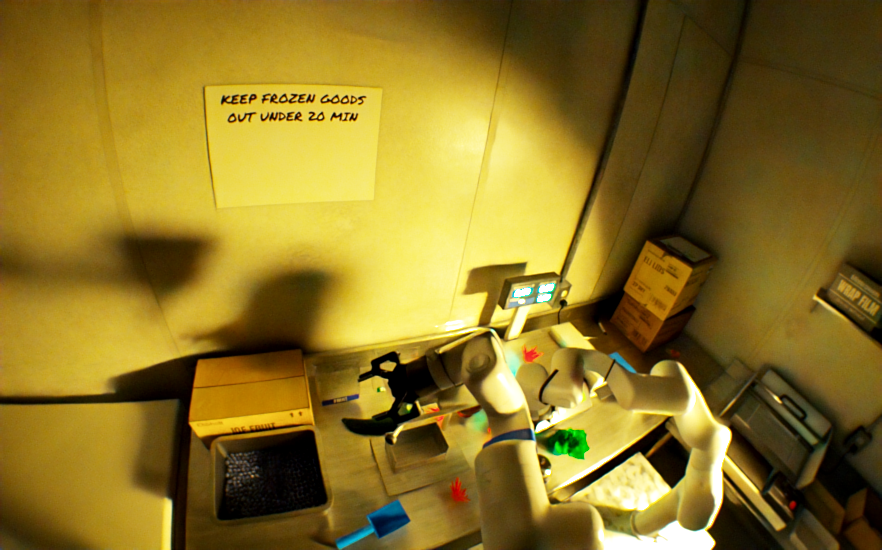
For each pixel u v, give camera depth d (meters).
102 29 0.415
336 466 0.853
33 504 0.417
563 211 1.214
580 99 0.973
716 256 1.443
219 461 0.722
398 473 0.855
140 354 0.832
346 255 0.960
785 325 1.089
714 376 1.331
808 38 0.787
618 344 1.502
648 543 0.702
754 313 1.245
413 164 0.890
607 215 1.338
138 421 0.779
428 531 0.724
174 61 0.527
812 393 0.928
